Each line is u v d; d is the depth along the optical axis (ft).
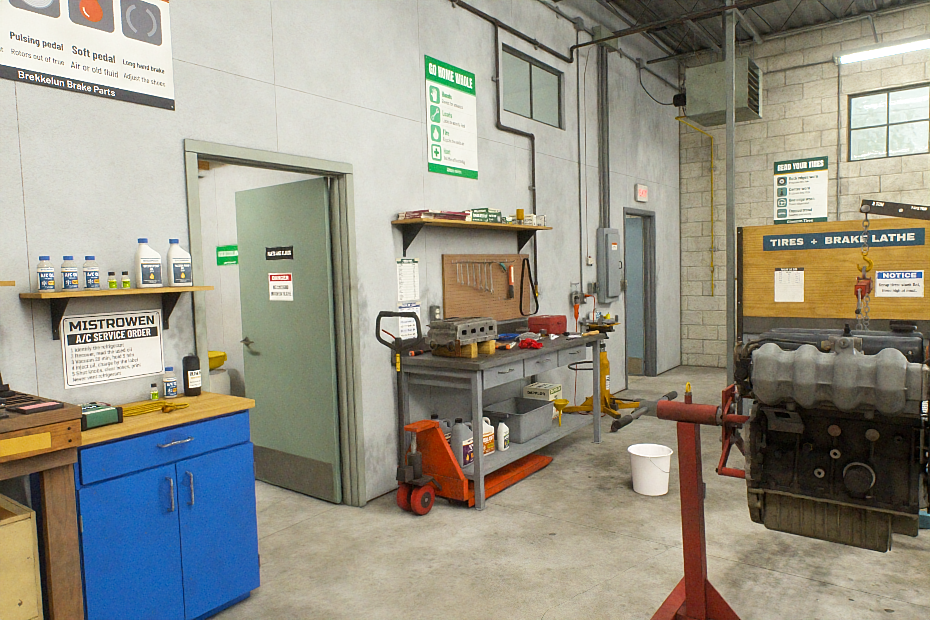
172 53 9.661
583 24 20.466
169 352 9.696
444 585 9.642
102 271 8.896
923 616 8.437
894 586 9.223
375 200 13.218
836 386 5.673
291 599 9.363
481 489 12.626
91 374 8.790
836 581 9.415
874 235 15.940
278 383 14.013
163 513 8.158
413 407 14.291
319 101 11.977
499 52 16.874
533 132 18.364
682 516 7.558
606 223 22.254
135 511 7.869
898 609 8.621
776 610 8.686
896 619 8.386
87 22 8.672
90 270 8.319
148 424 7.943
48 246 8.349
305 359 13.378
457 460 13.179
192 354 9.594
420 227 13.628
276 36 11.176
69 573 6.870
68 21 8.482
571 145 20.292
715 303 28.349
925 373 5.392
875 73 24.239
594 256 21.797
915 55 23.476
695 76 21.522
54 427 6.500
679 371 27.826
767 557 10.236
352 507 12.940
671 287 28.266
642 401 7.823
